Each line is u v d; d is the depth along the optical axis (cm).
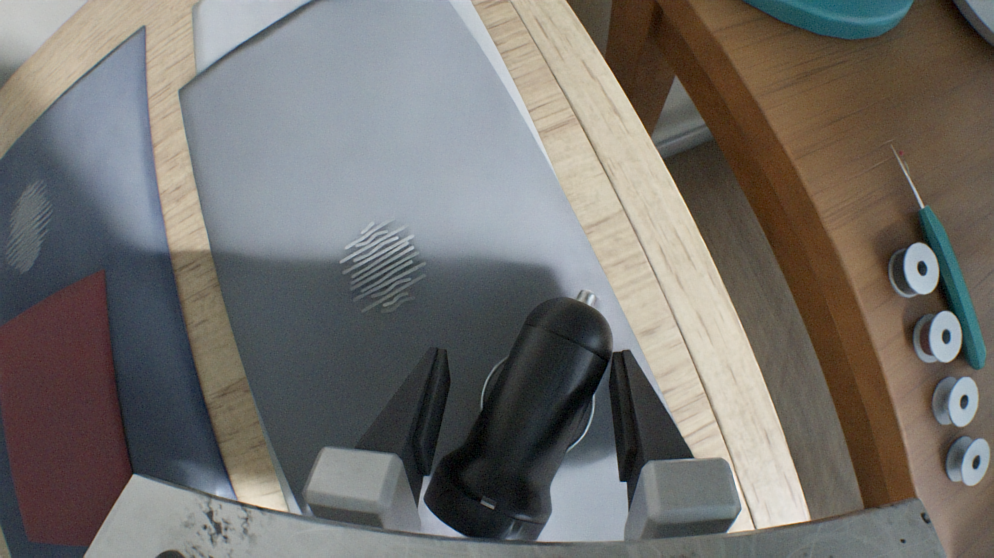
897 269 15.0
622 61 35.1
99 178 14.9
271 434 12.1
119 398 13.1
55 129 16.0
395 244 12.6
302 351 12.4
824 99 17.1
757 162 24.6
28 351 14.0
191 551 5.1
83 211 14.8
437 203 12.7
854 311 16.0
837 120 16.9
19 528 12.7
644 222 12.2
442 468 9.4
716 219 90.7
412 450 8.4
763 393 11.0
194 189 14.2
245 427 12.5
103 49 16.7
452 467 9.3
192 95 14.7
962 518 12.8
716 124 27.4
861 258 15.8
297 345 12.4
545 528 10.8
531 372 9.6
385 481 6.9
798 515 10.2
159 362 13.0
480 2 14.1
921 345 14.6
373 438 8.0
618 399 9.2
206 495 6.0
